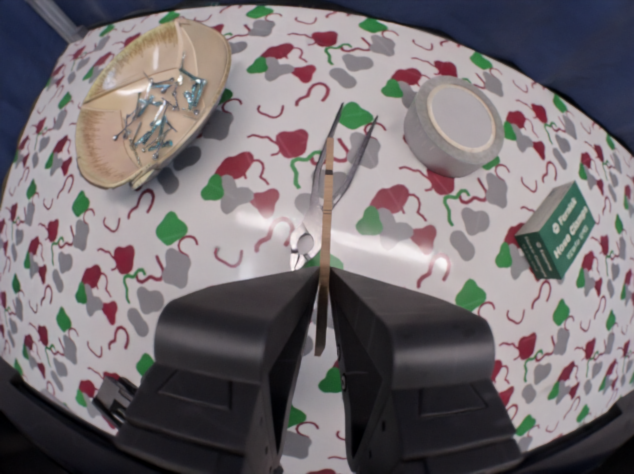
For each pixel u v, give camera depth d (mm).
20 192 299
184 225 290
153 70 291
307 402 271
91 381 269
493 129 249
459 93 254
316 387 273
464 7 253
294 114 302
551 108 308
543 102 309
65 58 330
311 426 267
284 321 52
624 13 88
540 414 261
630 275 279
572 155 300
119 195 295
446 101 252
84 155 242
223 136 300
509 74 313
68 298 281
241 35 318
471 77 310
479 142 247
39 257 287
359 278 86
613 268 281
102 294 282
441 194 293
